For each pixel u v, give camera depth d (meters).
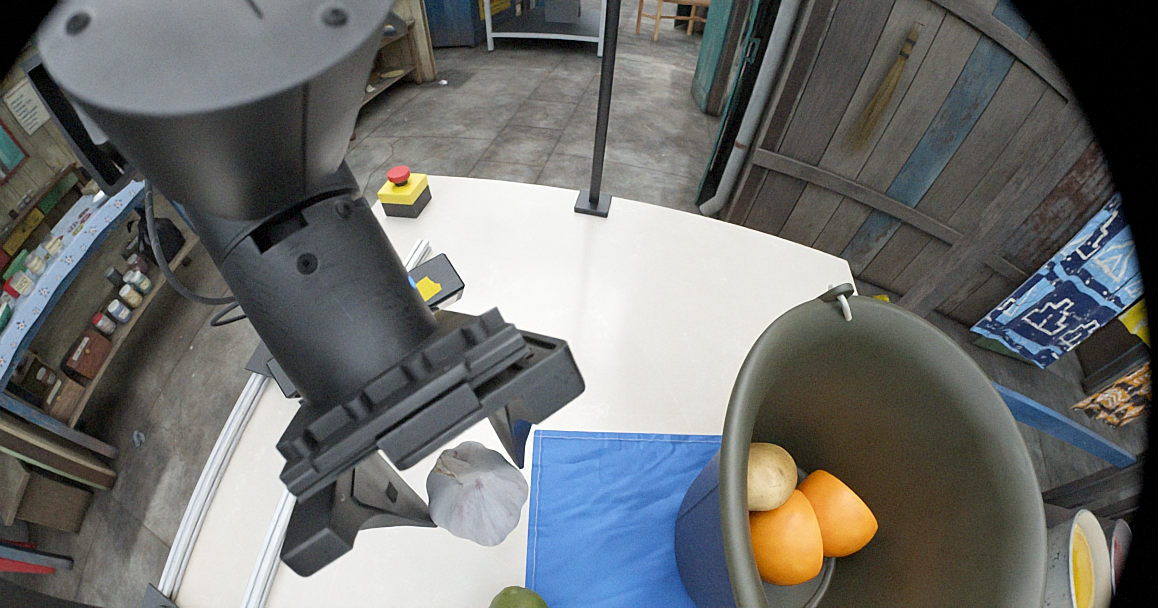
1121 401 0.267
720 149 1.871
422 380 0.100
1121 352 0.953
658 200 1.882
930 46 0.625
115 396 1.391
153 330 1.585
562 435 0.435
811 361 0.260
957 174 0.934
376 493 0.144
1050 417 0.450
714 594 0.250
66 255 0.824
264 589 0.342
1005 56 0.465
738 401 0.192
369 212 0.111
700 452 0.420
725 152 1.803
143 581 0.991
